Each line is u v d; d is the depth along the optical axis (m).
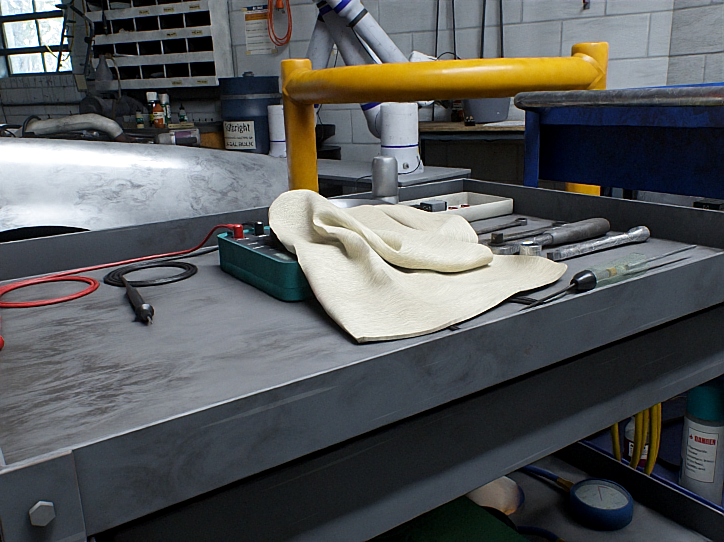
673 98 0.767
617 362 0.527
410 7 3.712
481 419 0.452
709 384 0.926
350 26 2.731
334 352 0.481
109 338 0.527
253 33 4.193
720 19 2.996
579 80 1.479
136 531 0.327
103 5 4.618
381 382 0.373
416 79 1.377
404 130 2.736
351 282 0.572
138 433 0.299
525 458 0.487
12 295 0.654
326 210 0.617
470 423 0.446
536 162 1.054
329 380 0.352
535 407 0.482
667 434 1.170
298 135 1.710
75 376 0.458
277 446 0.342
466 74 1.366
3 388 0.445
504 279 0.608
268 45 4.167
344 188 4.189
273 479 0.366
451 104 3.442
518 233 0.805
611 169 0.980
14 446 0.370
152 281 0.671
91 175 1.665
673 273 0.515
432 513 0.613
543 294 0.593
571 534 0.809
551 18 3.406
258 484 0.361
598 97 0.848
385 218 0.740
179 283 0.672
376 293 0.552
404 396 0.385
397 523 0.427
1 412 0.411
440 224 0.784
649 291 0.502
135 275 0.708
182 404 0.410
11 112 5.353
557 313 0.447
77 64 4.913
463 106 3.355
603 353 0.515
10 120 5.382
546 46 3.449
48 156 1.617
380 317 0.517
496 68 1.376
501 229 0.859
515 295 0.584
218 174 1.865
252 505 0.362
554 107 1.010
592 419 0.524
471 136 3.182
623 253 0.719
